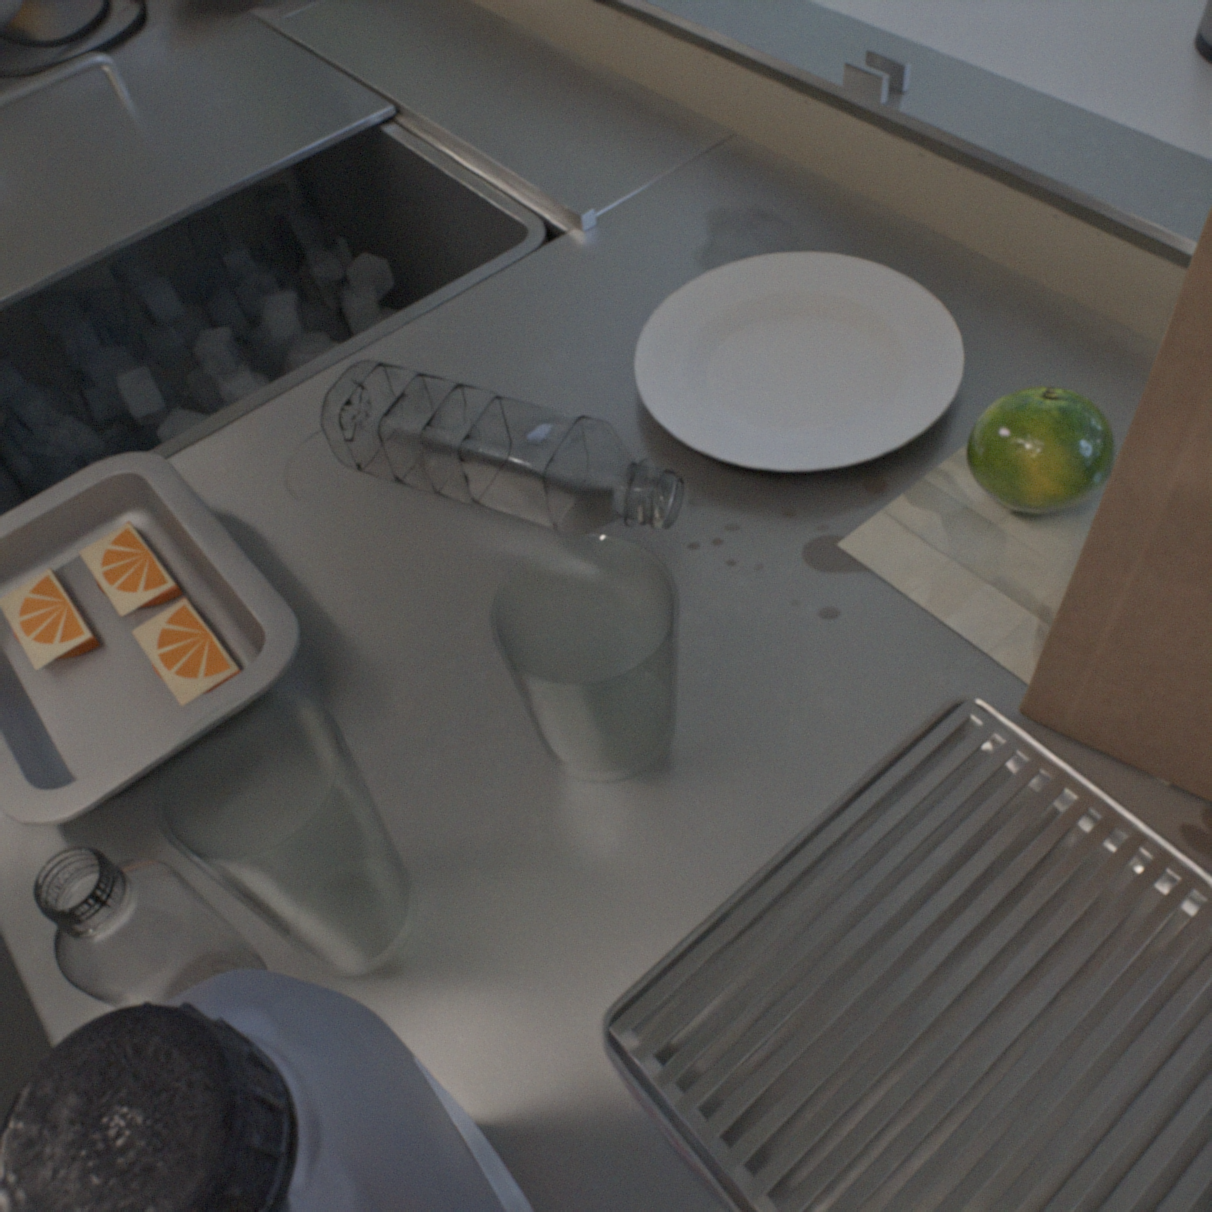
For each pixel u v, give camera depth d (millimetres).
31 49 978
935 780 416
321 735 485
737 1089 373
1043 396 494
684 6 757
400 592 532
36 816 438
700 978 398
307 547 557
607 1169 365
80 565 559
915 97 652
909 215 712
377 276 1021
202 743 488
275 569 550
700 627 501
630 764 460
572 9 874
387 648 511
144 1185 156
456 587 531
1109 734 430
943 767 419
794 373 598
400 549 550
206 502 585
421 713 487
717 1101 371
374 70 879
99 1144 160
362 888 437
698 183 730
